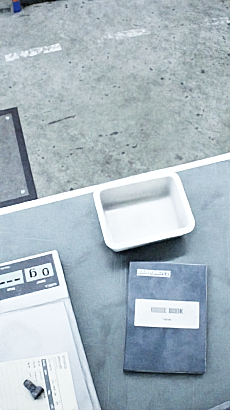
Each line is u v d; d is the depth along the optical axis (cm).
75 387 68.6
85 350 80.2
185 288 84.2
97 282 86.1
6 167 197.9
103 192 89.1
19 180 195.3
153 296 83.4
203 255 89.1
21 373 69.1
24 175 196.5
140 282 84.5
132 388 77.4
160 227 91.1
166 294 83.6
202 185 96.0
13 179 195.4
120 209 92.5
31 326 72.8
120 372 78.7
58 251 88.5
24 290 77.8
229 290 86.1
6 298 76.8
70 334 72.4
